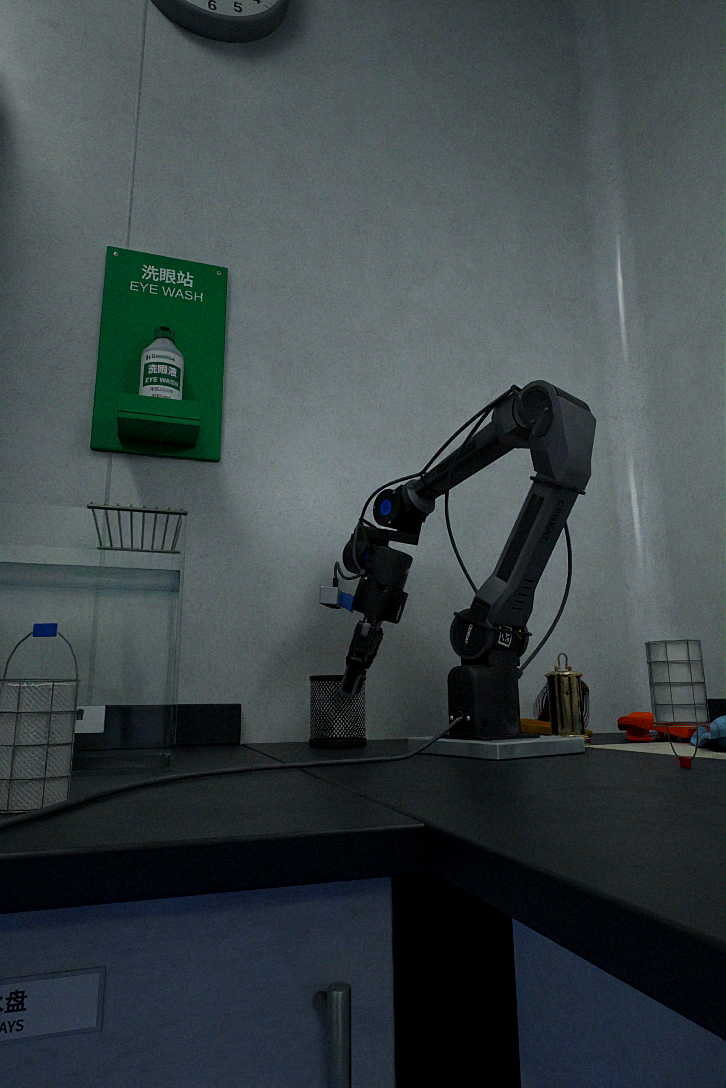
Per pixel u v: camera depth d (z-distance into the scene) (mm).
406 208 1354
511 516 1278
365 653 911
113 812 411
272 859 339
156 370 1035
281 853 341
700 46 1302
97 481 1052
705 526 1219
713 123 1259
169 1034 347
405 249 1332
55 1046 331
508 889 290
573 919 247
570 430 778
